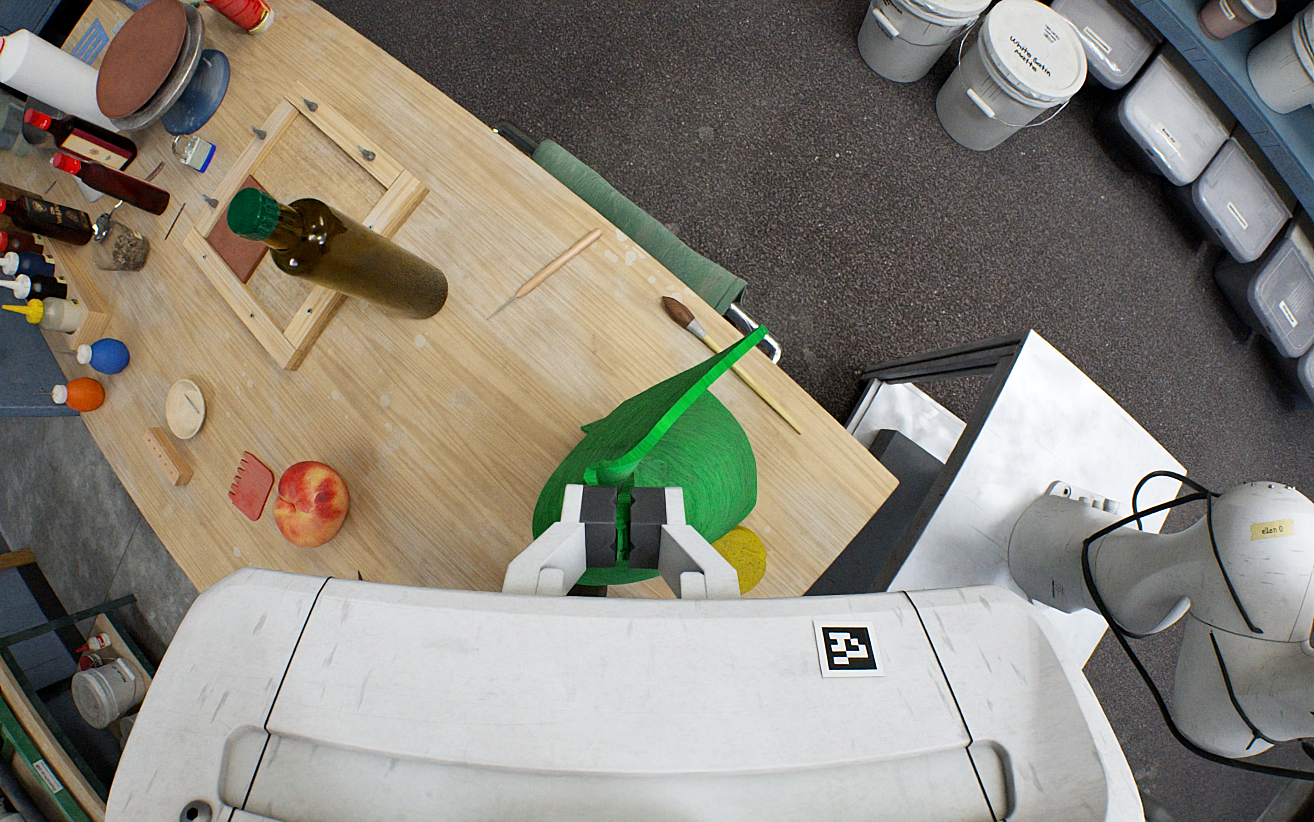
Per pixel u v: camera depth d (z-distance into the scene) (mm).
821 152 1382
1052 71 978
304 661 91
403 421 587
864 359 1386
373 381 589
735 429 464
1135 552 446
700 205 1409
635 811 77
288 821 68
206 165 602
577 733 85
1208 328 1291
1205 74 893
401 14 1462
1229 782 1289
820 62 1375
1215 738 300
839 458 554
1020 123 1146
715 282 685
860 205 1378
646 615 107
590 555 148
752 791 79
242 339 602
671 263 697
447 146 578
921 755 83
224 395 606
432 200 581
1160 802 1316
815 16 1372
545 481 576
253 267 581
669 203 1415
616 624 105
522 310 575
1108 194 1314
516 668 95
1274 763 1268
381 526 591
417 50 1460
